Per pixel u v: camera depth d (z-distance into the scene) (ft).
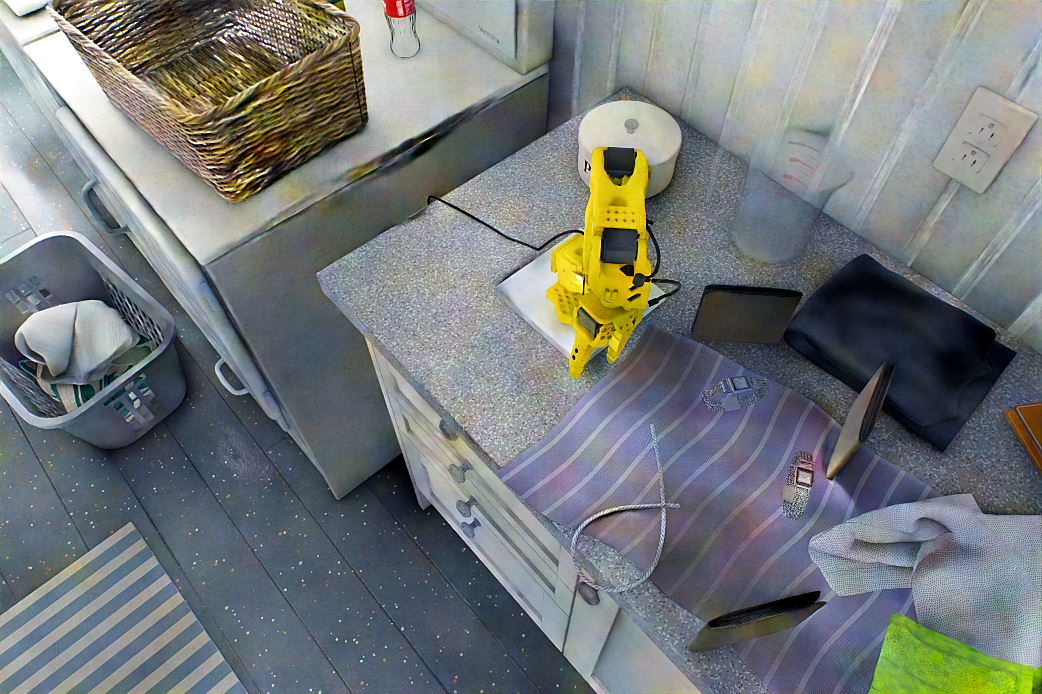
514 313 3.121
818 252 3.304
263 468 5.974
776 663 2.324
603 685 4.369
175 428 6.186
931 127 2.816
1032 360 2.970
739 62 3.339
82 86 4.001
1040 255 2.770
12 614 5.299
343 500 5.816
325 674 5.091
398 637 5.226
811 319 2.980
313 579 5.464
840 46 2.914
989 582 2.367
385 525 5.697
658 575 2.486
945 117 2.751
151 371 5.683
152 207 3.842
